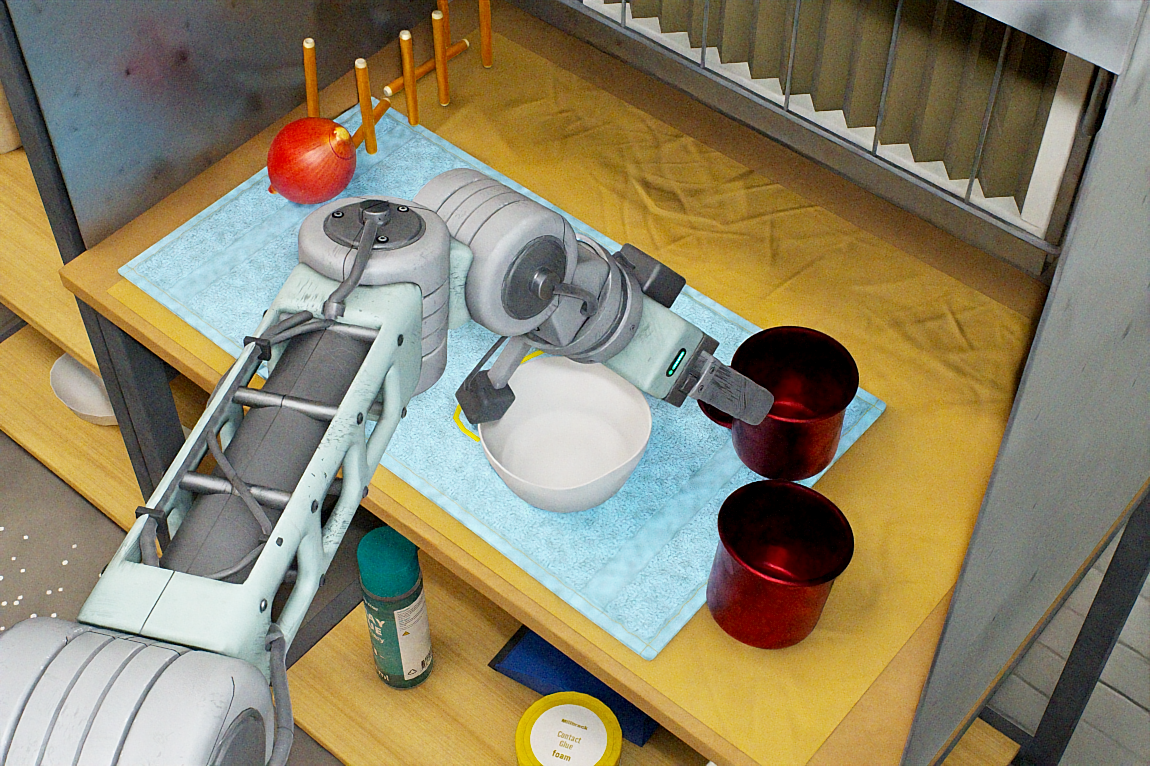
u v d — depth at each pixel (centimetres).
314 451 71.1
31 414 214.4
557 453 119.1
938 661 88.0
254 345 74.0
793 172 140.6
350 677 188.9
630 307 93.7
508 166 141.1
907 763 97.5
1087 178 61.2
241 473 68.8
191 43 131.9
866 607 112.1
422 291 78.9
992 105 118.7
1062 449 85.1
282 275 132.1
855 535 116.0
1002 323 129.1
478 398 94.5
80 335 166.5
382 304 76.2
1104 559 167.4
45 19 119.0
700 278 132.4
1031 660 186.2
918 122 128.1
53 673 57.4
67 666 57.7
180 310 129.6
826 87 132.2
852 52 129.2
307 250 78.3
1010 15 58.3
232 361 126.7
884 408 122.9
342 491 73.7
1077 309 70.7
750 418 105.3
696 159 141.6
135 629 61.2
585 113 145.6
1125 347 84.6
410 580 172.9
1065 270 65.2
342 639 192.2
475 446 120.7
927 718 94.8
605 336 93.1
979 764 181.6
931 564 114.4
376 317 75.5
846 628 111.0
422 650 183.6
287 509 66.3
